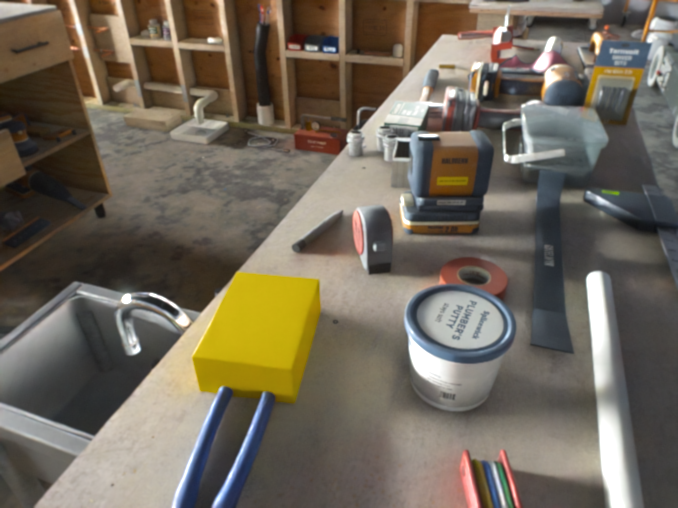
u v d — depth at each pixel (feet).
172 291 7.111
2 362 2.747
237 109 11.904
